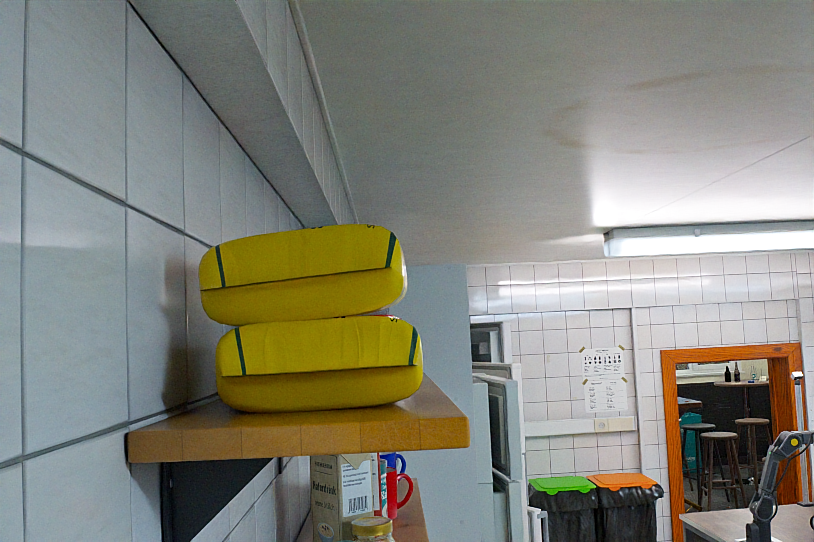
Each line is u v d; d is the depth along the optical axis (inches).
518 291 189.02
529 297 188.94
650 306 189.58
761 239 131.16
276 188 50.68
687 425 290.96
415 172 78.74
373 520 41.48
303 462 59.88
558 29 42.56
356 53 44.88
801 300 190.79
